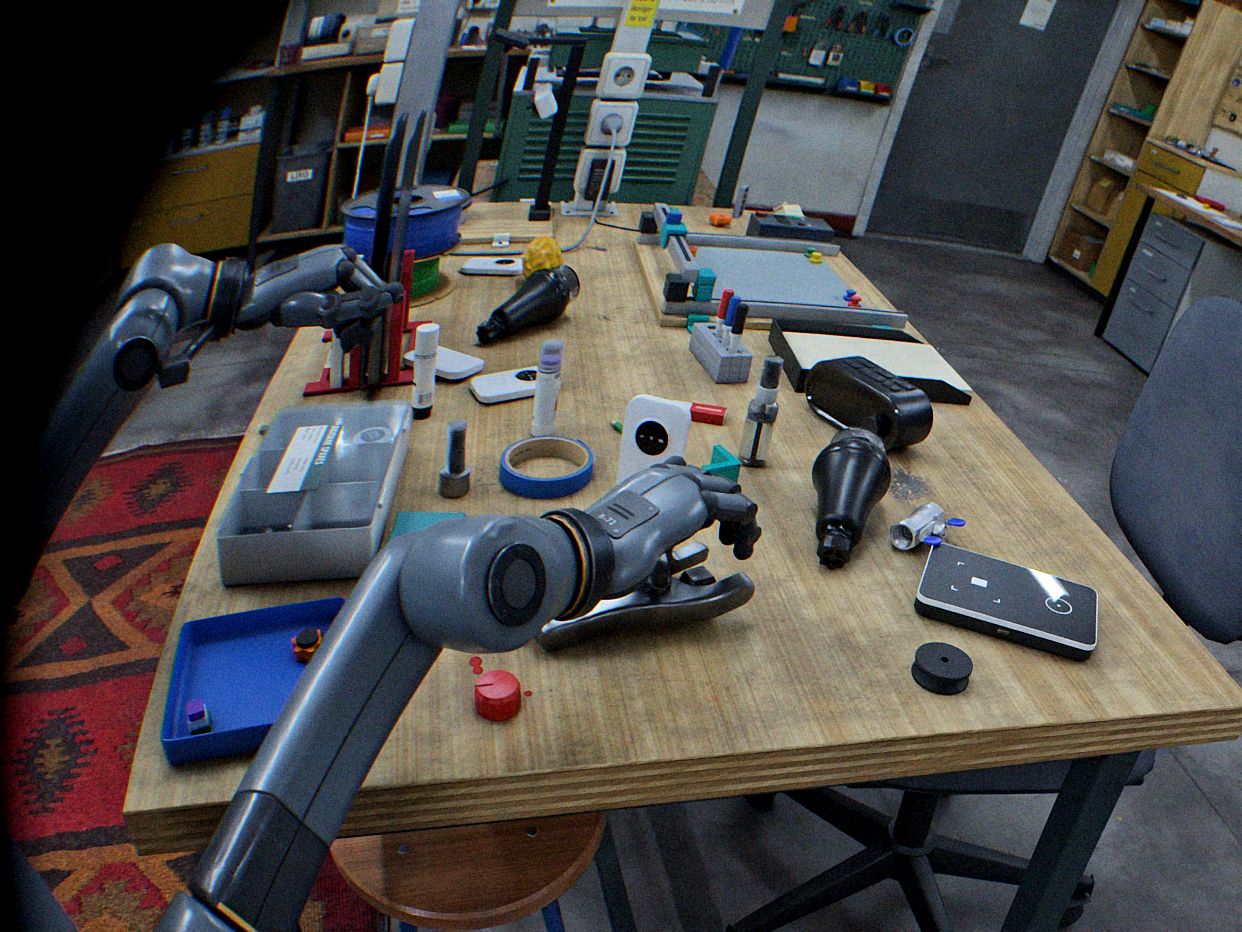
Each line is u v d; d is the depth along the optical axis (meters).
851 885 1.435
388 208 0.787
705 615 0.700
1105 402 3.667
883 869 1.471
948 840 1.529
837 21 3.706
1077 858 1.015
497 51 1.254
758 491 0.889
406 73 1.113
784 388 1.082
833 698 0.708
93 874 0.892
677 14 1.408
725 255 1.367
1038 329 4.159
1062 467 3.059
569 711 0.604
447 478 0.711
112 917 0.875
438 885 0.768
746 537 0.676
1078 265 5.015
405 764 0.515
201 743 0.427
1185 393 1.254
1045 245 5.171
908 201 4.721
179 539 1.454
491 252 1.181
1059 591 0.886
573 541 0.514
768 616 0.753
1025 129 4.713
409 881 0.756
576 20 3.068
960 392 1.186
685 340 1.112
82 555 1.263
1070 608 0.870
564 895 1.336
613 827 1.467
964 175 4.760
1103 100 4.658
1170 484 1.278
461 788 0.533
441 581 0.432
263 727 0.457
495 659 0.610
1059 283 4.972
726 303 1.038
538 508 0.756
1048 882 1.022
